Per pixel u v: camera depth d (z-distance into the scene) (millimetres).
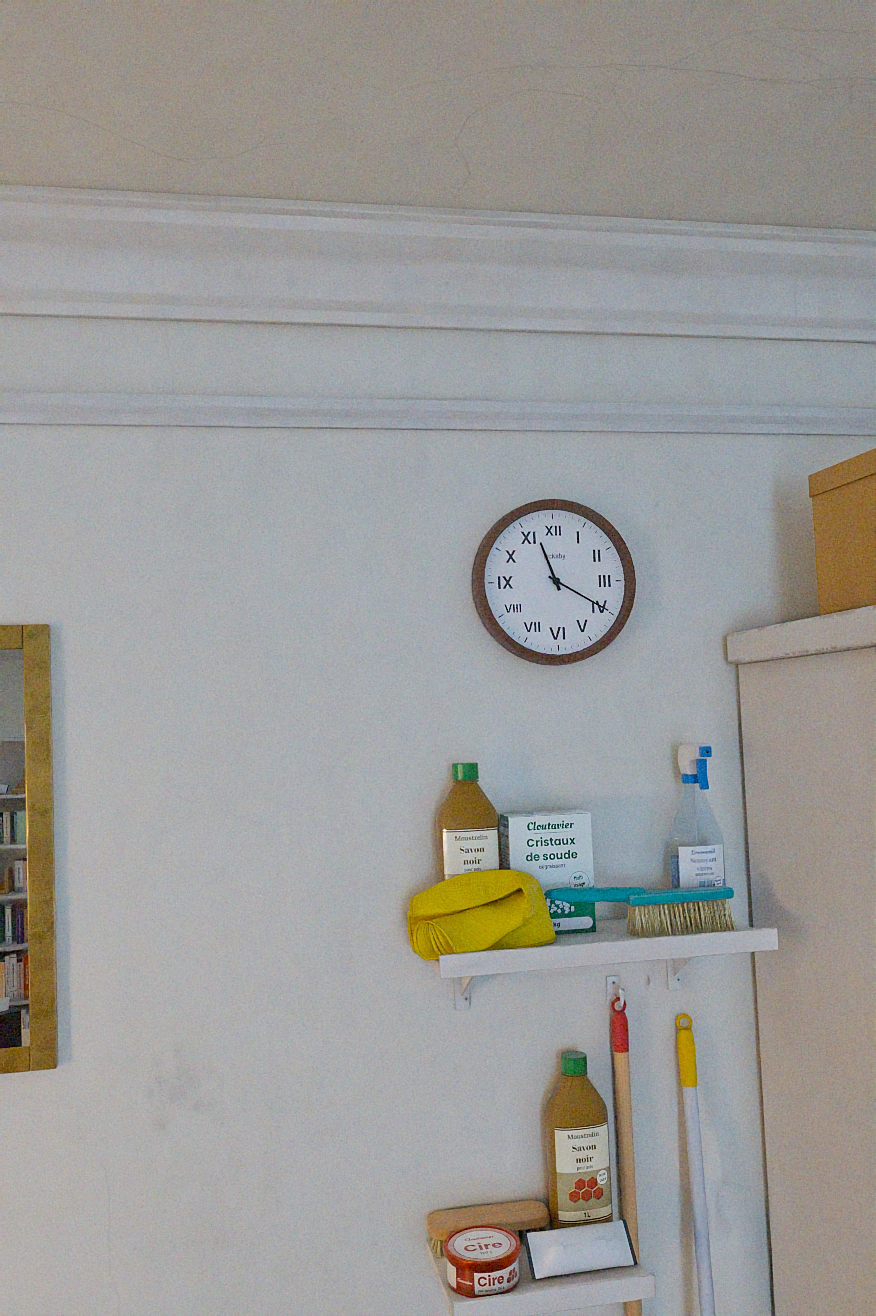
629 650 1664
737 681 1695
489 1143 1572
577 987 1613
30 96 1215
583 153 1386
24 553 1504
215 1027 1510
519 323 1652
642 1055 1625
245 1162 1505
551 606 1621
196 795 1526
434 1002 1570
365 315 1606
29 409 1505
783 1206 1584
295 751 1557
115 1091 1479
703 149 1388
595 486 1671
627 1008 1625
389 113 1277
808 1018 1498
